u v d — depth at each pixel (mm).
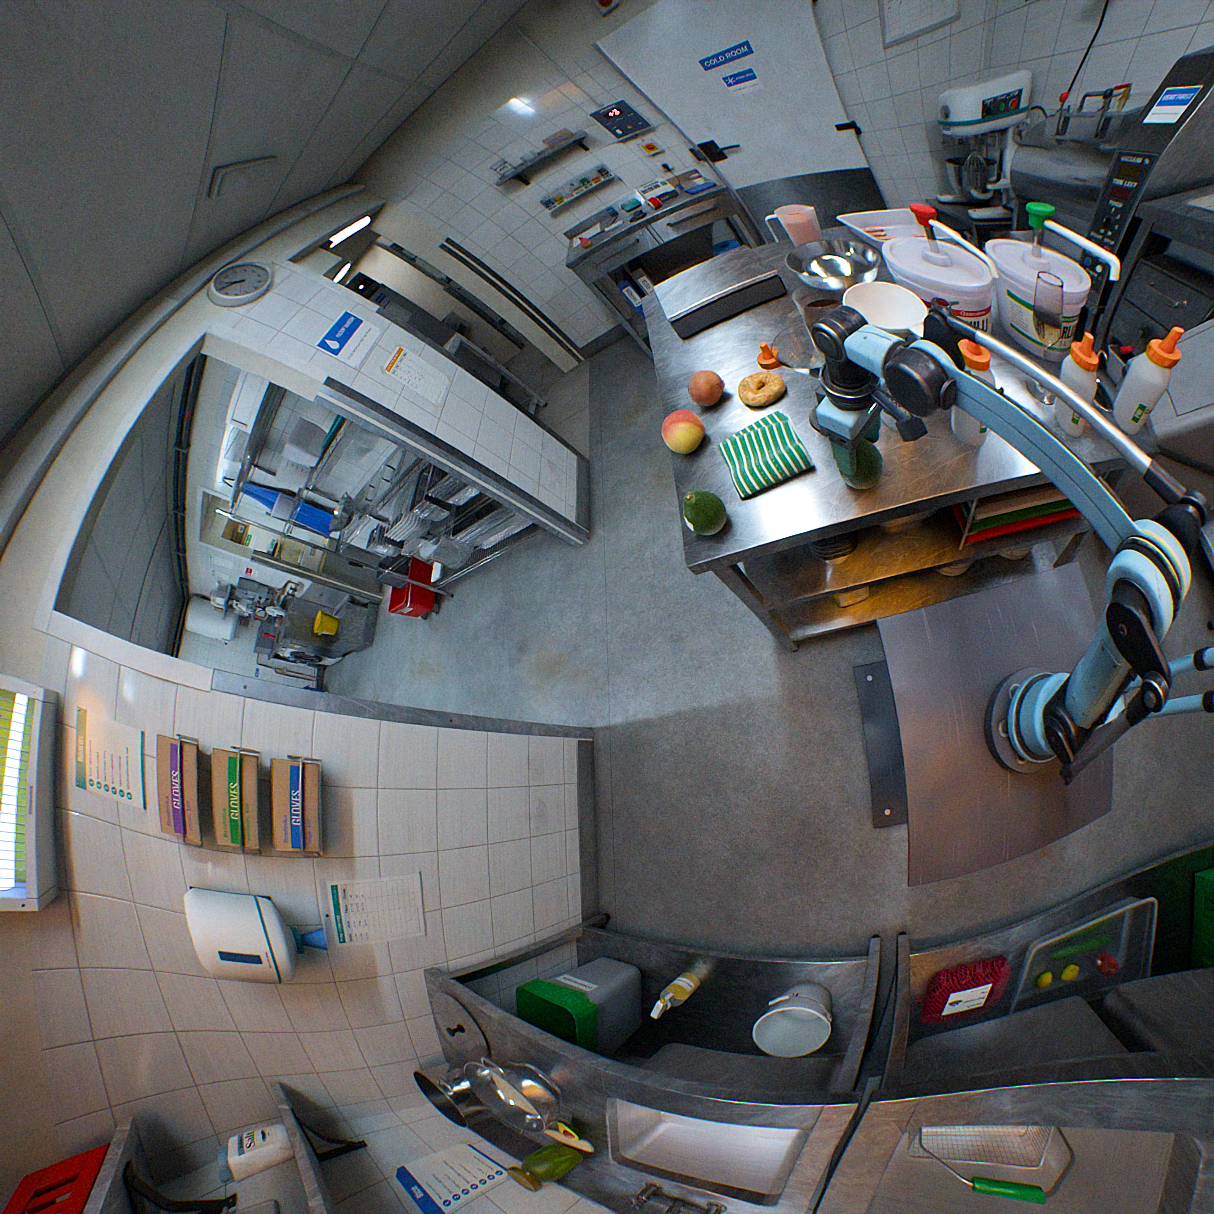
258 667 3989
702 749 1471
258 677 3965
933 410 211
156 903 269
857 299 320
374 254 2005
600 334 2463
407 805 1010
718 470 661
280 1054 286
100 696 310
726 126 649
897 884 913
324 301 899
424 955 870
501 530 2148
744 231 1538
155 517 1422
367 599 3730
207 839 503
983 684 431
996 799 371
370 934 768
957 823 403
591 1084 455
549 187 1253
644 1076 432
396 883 896
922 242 268
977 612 456
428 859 1009
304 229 665
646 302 946
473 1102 468
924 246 267
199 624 3055
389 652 3387
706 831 1371
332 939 671
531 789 1421
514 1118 400
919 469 446
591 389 2514
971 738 426
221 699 643
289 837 642
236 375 1032
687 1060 537
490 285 1962
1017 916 543
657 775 1554
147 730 436
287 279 713
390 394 1190
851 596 1010
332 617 3589
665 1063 535
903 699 510
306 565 3269
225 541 2434
